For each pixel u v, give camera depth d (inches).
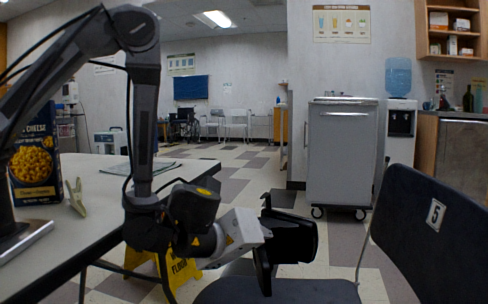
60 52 9.37
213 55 274.08
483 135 76.07
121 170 30.92
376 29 101.73
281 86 261.70
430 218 18.33
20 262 11.31
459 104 96.94
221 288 28.27
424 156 91.58
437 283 15.40
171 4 173.65
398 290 49.53
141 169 14.39
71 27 12.01
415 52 98.92
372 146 78.85
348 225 82.95
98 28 11.97
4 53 158.66
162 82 293.45
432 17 87.53
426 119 90.16
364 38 103.64
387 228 24.71
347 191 82.86
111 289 51.51
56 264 11.64
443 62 96.25
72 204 19.12
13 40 156.76
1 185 12.42
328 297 26.00
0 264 10.56
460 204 14.97
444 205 16.86
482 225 12.25
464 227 14.01
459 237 14.30
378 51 103.04
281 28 241.26
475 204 13.38
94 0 133.74
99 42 12.25
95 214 18.24
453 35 85.79
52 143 19.10
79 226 16.12
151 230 14.80
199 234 16.14
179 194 15.32
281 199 109.31
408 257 20.28
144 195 14.64
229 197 112.42
